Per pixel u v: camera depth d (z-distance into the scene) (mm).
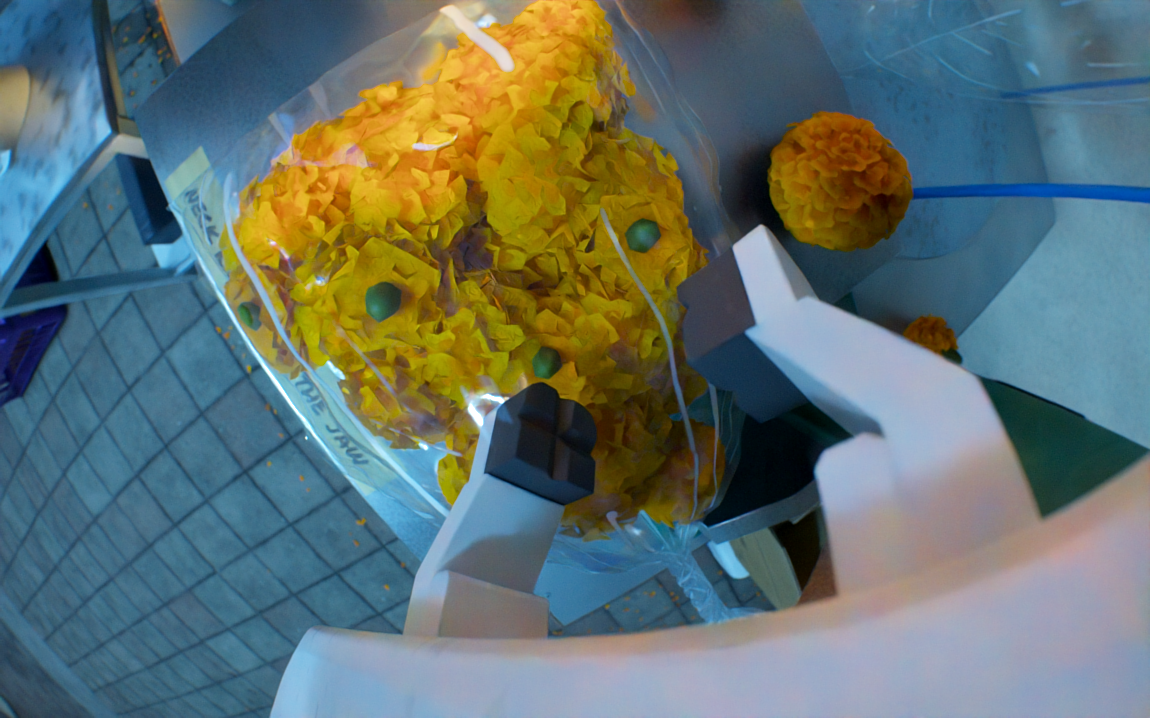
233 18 163
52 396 796
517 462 70
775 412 56
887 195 124
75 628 939
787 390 52
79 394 828
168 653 1061
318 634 78
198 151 118
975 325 541
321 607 1133
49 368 779
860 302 280
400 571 1152
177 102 111
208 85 113
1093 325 321
